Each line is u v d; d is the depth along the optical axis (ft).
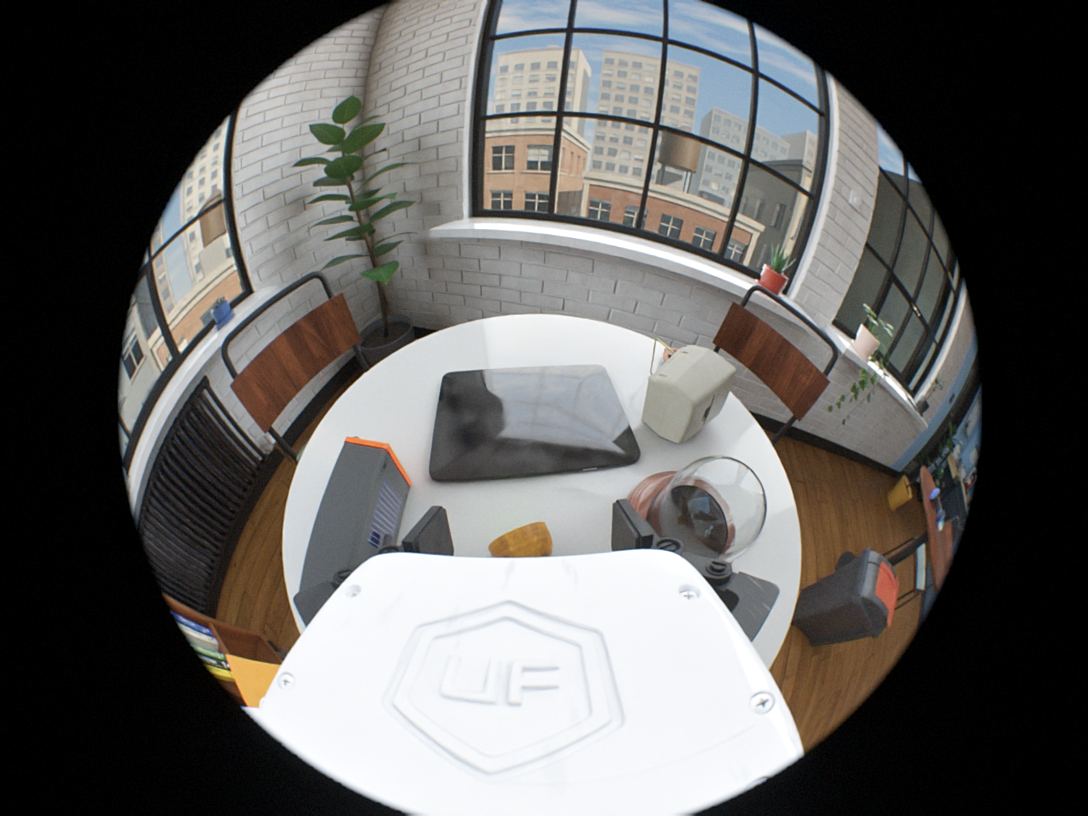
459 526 0.787
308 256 2.675
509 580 0.184
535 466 0.939
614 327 1.680
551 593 0.168
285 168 1.299
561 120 2.213
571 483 0.932
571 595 0.165
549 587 0.175
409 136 2.326
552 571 0.196
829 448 4.044
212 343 1.172
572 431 1.057
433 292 4.580
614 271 3.484
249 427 2.329
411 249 3.943
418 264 4.153
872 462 3.588
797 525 0.788
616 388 1.284
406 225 3.601
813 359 3.095
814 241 1.975
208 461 1.299
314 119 1.061
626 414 1.175
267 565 1.839
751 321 2.221
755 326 2.205
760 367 2.293
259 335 2.265
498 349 1.421
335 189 2.474
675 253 2.837
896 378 2.259
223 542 1.336
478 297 4.425
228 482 1.646
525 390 1.189
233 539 1.690
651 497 0.835
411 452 0.953
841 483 3.486
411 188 3.061
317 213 2.416
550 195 3.119
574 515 0.851
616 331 1.648
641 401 1.238
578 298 3.960
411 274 4.346
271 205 1.491
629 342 1.575
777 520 0.818
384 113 1.896
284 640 1.188
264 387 1.324
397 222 3.572
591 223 3.272
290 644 1.200
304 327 1.613
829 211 1.473
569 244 2.740
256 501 2.389
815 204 1.655
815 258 2.098
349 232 2.204
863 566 1.120
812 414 3.773
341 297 1.837
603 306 3.960
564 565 0.204
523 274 3.898
